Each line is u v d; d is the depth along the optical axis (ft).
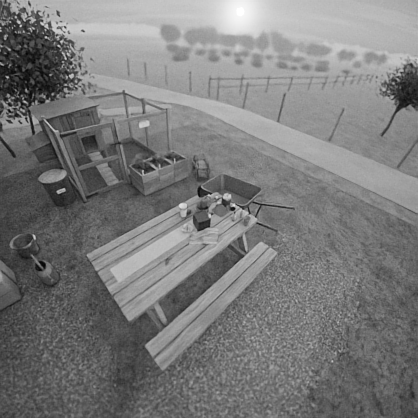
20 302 7.143
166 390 5.686
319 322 7.453
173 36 136.142
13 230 9.628
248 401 5.611
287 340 6.936
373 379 6.088
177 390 5.708
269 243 10.246
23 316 6.796
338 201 13.341
